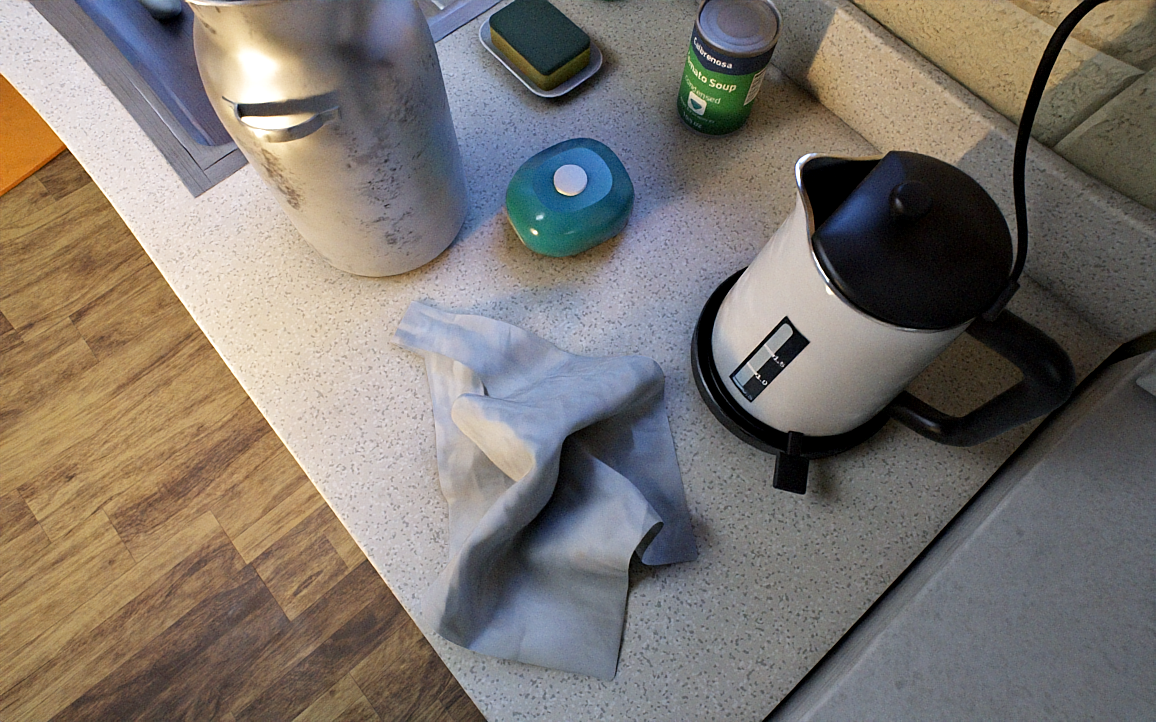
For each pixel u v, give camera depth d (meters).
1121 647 0.479
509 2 0.729
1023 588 0.490
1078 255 0.566
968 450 0.562
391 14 0.420
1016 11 0.507
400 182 0.499
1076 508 0.509
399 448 0.563
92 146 0.666
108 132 0.672
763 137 0.669
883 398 0.466
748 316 0.479
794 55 0.668
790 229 0.422
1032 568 0.495
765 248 0.473
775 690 0.501
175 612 1.325
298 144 0.434
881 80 0.606
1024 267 0.613
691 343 0.591
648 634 0.514
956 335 0.391
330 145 0.437
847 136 0.669
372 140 0.447
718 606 0.521
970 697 0.466
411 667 1.292
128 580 1.345
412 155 0.486
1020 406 0.406
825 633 0.514
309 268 0.620
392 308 0.606
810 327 0.414
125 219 0.638
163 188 0.650
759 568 0.530
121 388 1.482
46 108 0.680
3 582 1.348
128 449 1.436
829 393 0.457
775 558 0.533
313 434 0.567
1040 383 0.380
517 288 0.613
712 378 0.569
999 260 0.375
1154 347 0.595
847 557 0.533
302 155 0.442
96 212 1.635
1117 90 0.495
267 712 1.265
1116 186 0.532
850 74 0.629
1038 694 0.467
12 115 1.710
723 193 0.647
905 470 0.556
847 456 0.560
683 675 0.504
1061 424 0.555
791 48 0.665
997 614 0.484
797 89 0.689
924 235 0.376
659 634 0.514
